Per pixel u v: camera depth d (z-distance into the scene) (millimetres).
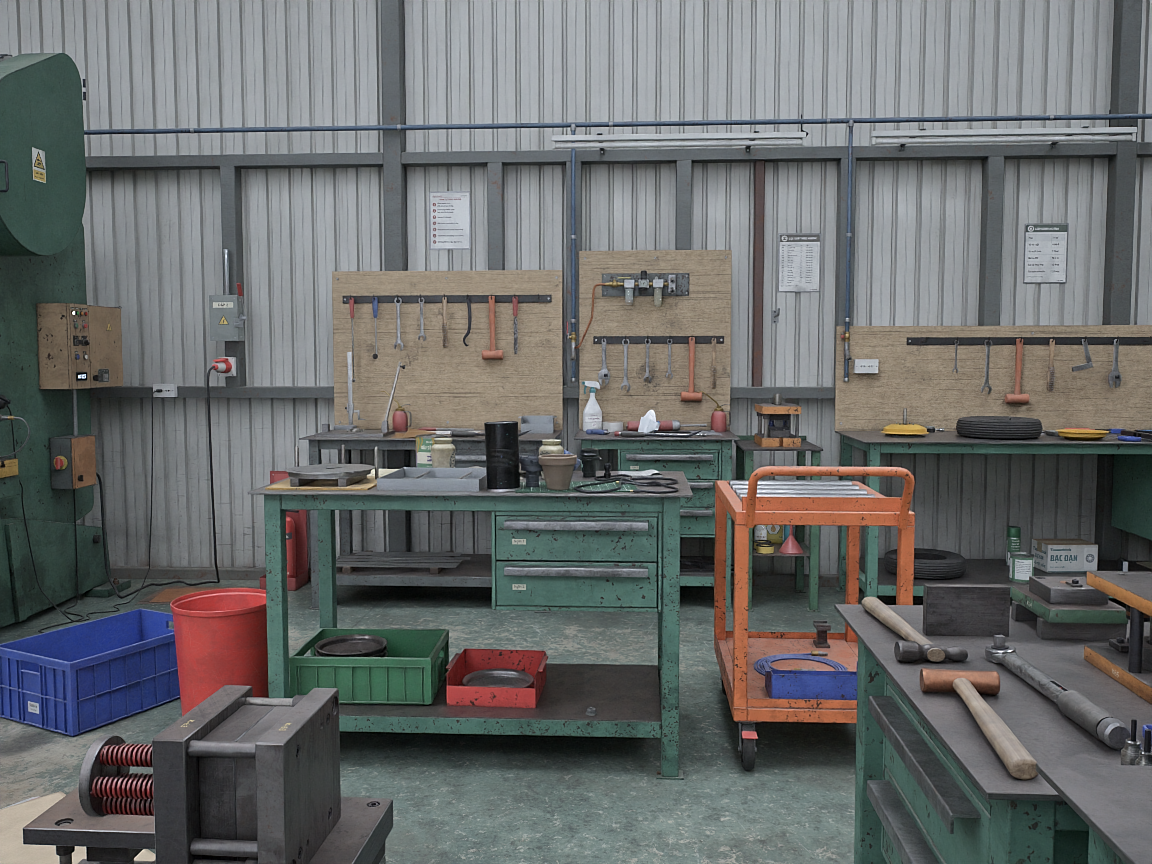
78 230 5264
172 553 5810
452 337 5496
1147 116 5176
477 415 5519
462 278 5470
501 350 5442
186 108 5618
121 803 1301
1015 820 1085
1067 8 5302
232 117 5606
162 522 5800
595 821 2754
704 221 5513
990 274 5326
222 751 1201
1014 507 5506
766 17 5398
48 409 4999
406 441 4984
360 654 3233
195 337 5709
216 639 3222
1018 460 5486
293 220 5647
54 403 5051
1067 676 1428
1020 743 1125
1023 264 5409
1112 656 1447
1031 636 1631
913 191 5416
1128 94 5219
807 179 5445
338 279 5510
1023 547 5518
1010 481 5498
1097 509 5452
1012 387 5342
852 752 3231
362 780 3022
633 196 5526
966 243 5437
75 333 4935
